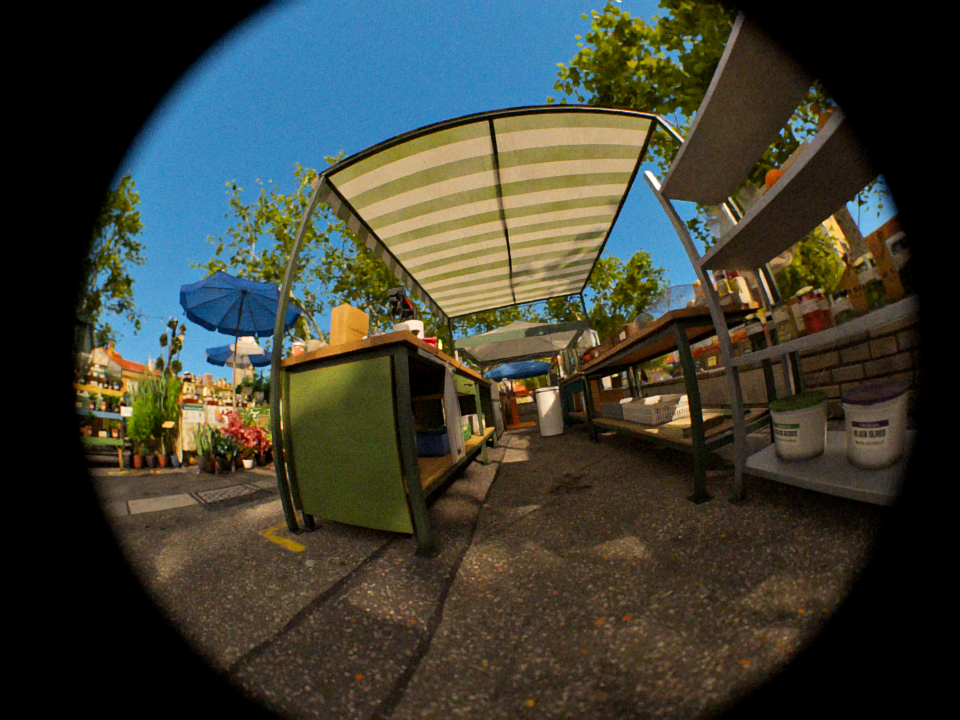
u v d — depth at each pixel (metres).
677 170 0.603
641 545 0.529
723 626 0.129
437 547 0.713
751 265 0.618
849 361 0.385
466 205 1.795
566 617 0.328
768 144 0.299
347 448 0.766
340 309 0.905
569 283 3.679
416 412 2.254
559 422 3.155
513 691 0.145
